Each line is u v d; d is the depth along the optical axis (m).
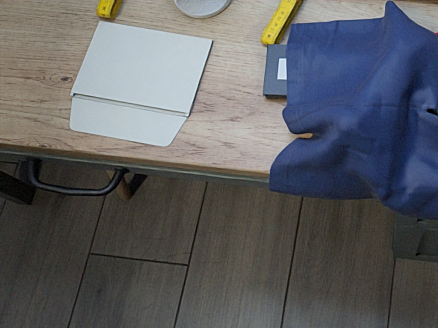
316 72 0.796
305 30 0.840
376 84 0.729
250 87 0.816
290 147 0.761
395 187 0.753
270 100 0.809
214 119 0.800
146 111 0.803
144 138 0.790
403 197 0.764
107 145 0.788
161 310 1.426
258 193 1.525
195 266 1.462
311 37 0.829
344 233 1.487
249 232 1.490
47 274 1.457
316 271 1.455
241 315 1.421
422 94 0.768
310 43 0.817
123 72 0.819
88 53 0.829
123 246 1.480
